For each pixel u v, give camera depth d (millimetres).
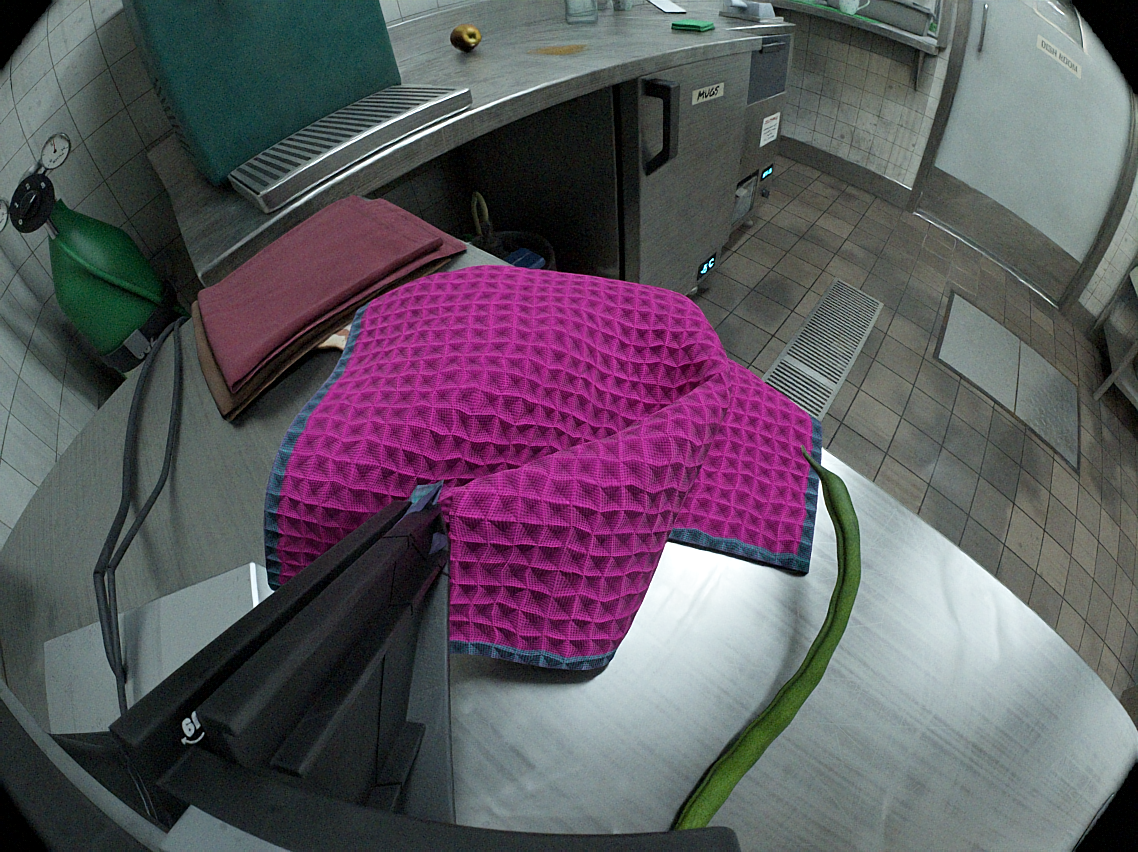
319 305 208
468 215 1190
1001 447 934
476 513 105
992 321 1195
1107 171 618
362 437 121
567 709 120
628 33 664
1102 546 677
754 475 152
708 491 151
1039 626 100
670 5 895
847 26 1174
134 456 196
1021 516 815
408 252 230
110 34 271
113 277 412
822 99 1541
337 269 241
